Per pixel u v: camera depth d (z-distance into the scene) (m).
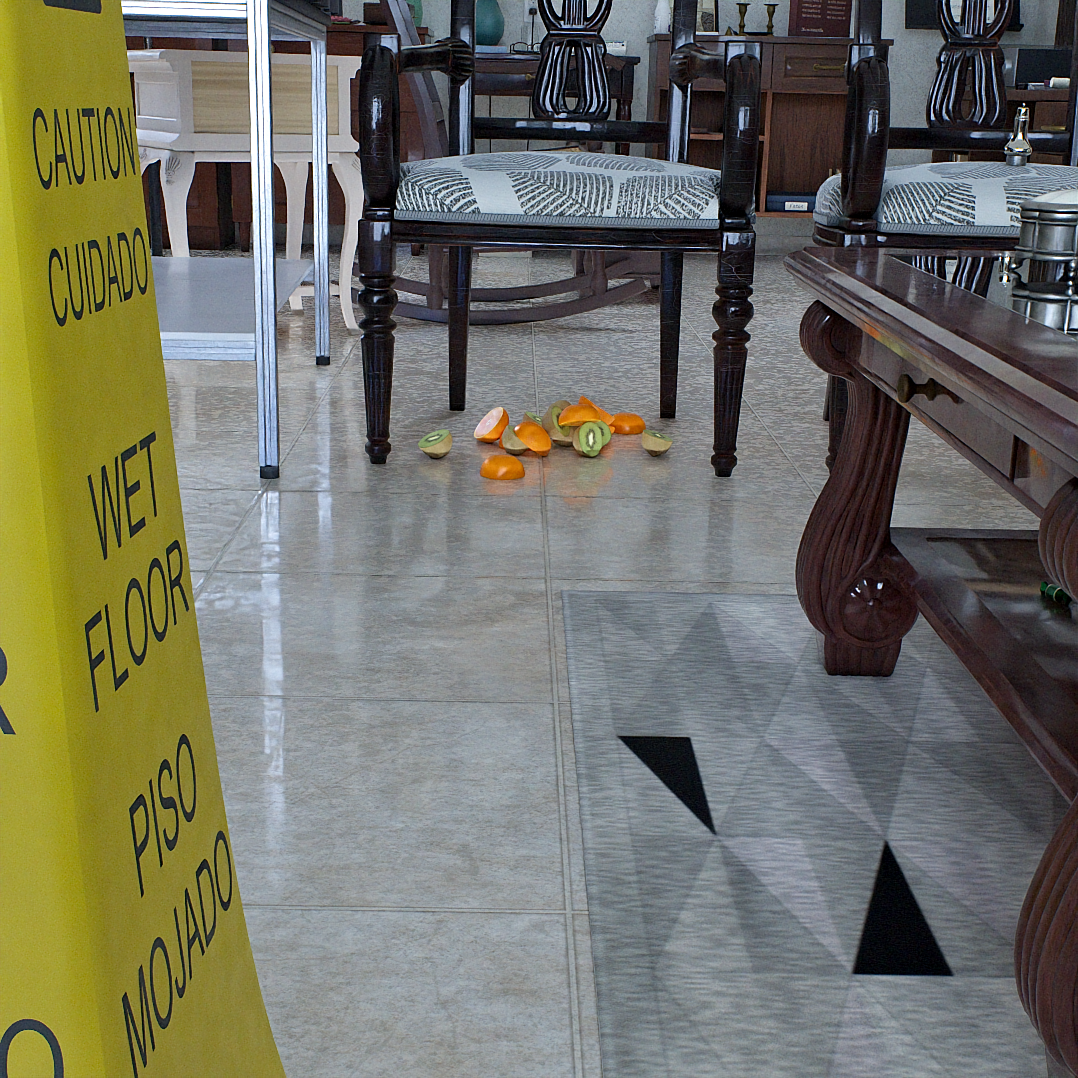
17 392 0.534
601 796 1.373
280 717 1.540
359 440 2.762
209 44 5.655
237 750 1.461
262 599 1.893
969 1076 0.993
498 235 2.446
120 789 0.603
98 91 0.594
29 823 0.565
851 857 1.275
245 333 2.410
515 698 1.604
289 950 1.126
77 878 0.571
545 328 4.136
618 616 1.849
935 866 1.264
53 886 0.570
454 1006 1.062
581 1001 1.072
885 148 2.400
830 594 1.640
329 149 3.782
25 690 0.555
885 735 1.522
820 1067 0.998
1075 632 1.364
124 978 0.599
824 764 1.452
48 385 0.543
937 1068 1.000
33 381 0.537
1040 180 2.477
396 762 1.444
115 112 0.613
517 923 1.170
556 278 5.261
